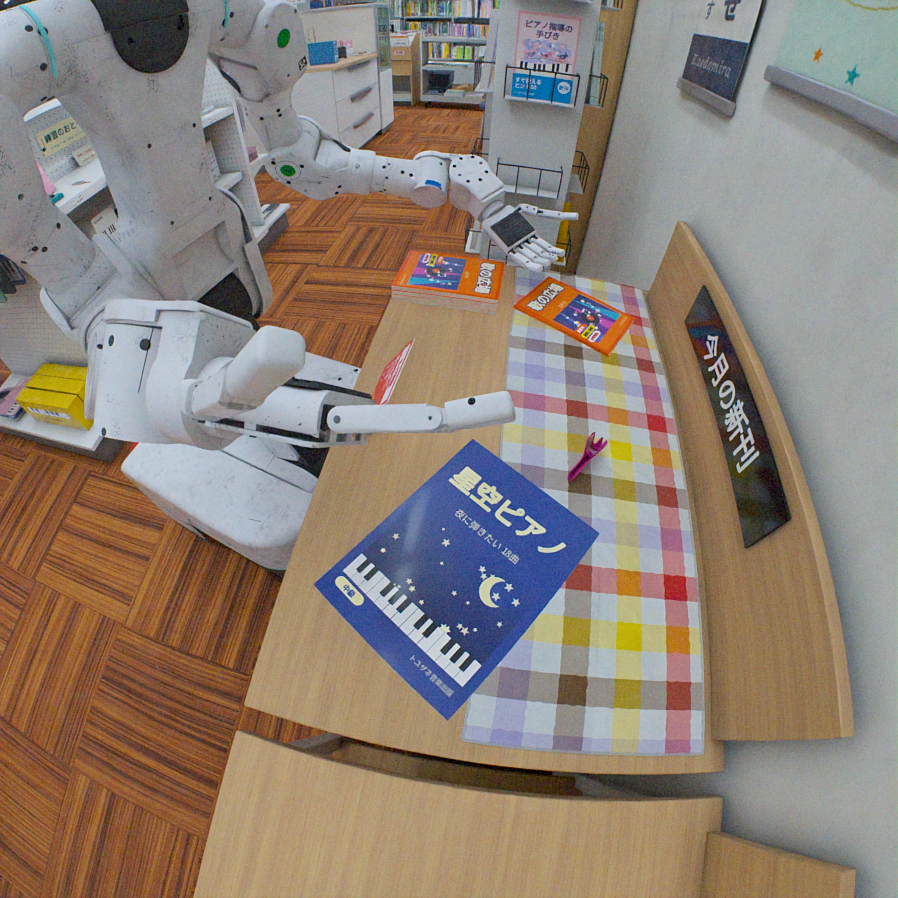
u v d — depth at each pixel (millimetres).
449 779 669
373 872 304
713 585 456
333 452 600
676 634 443
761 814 270
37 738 749
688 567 492
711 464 515
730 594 416
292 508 790
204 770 779
